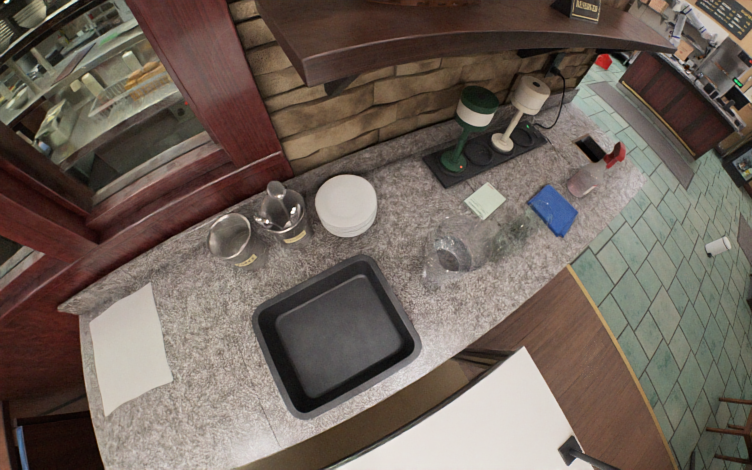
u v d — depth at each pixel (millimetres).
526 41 240
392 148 716
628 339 1399
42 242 291
